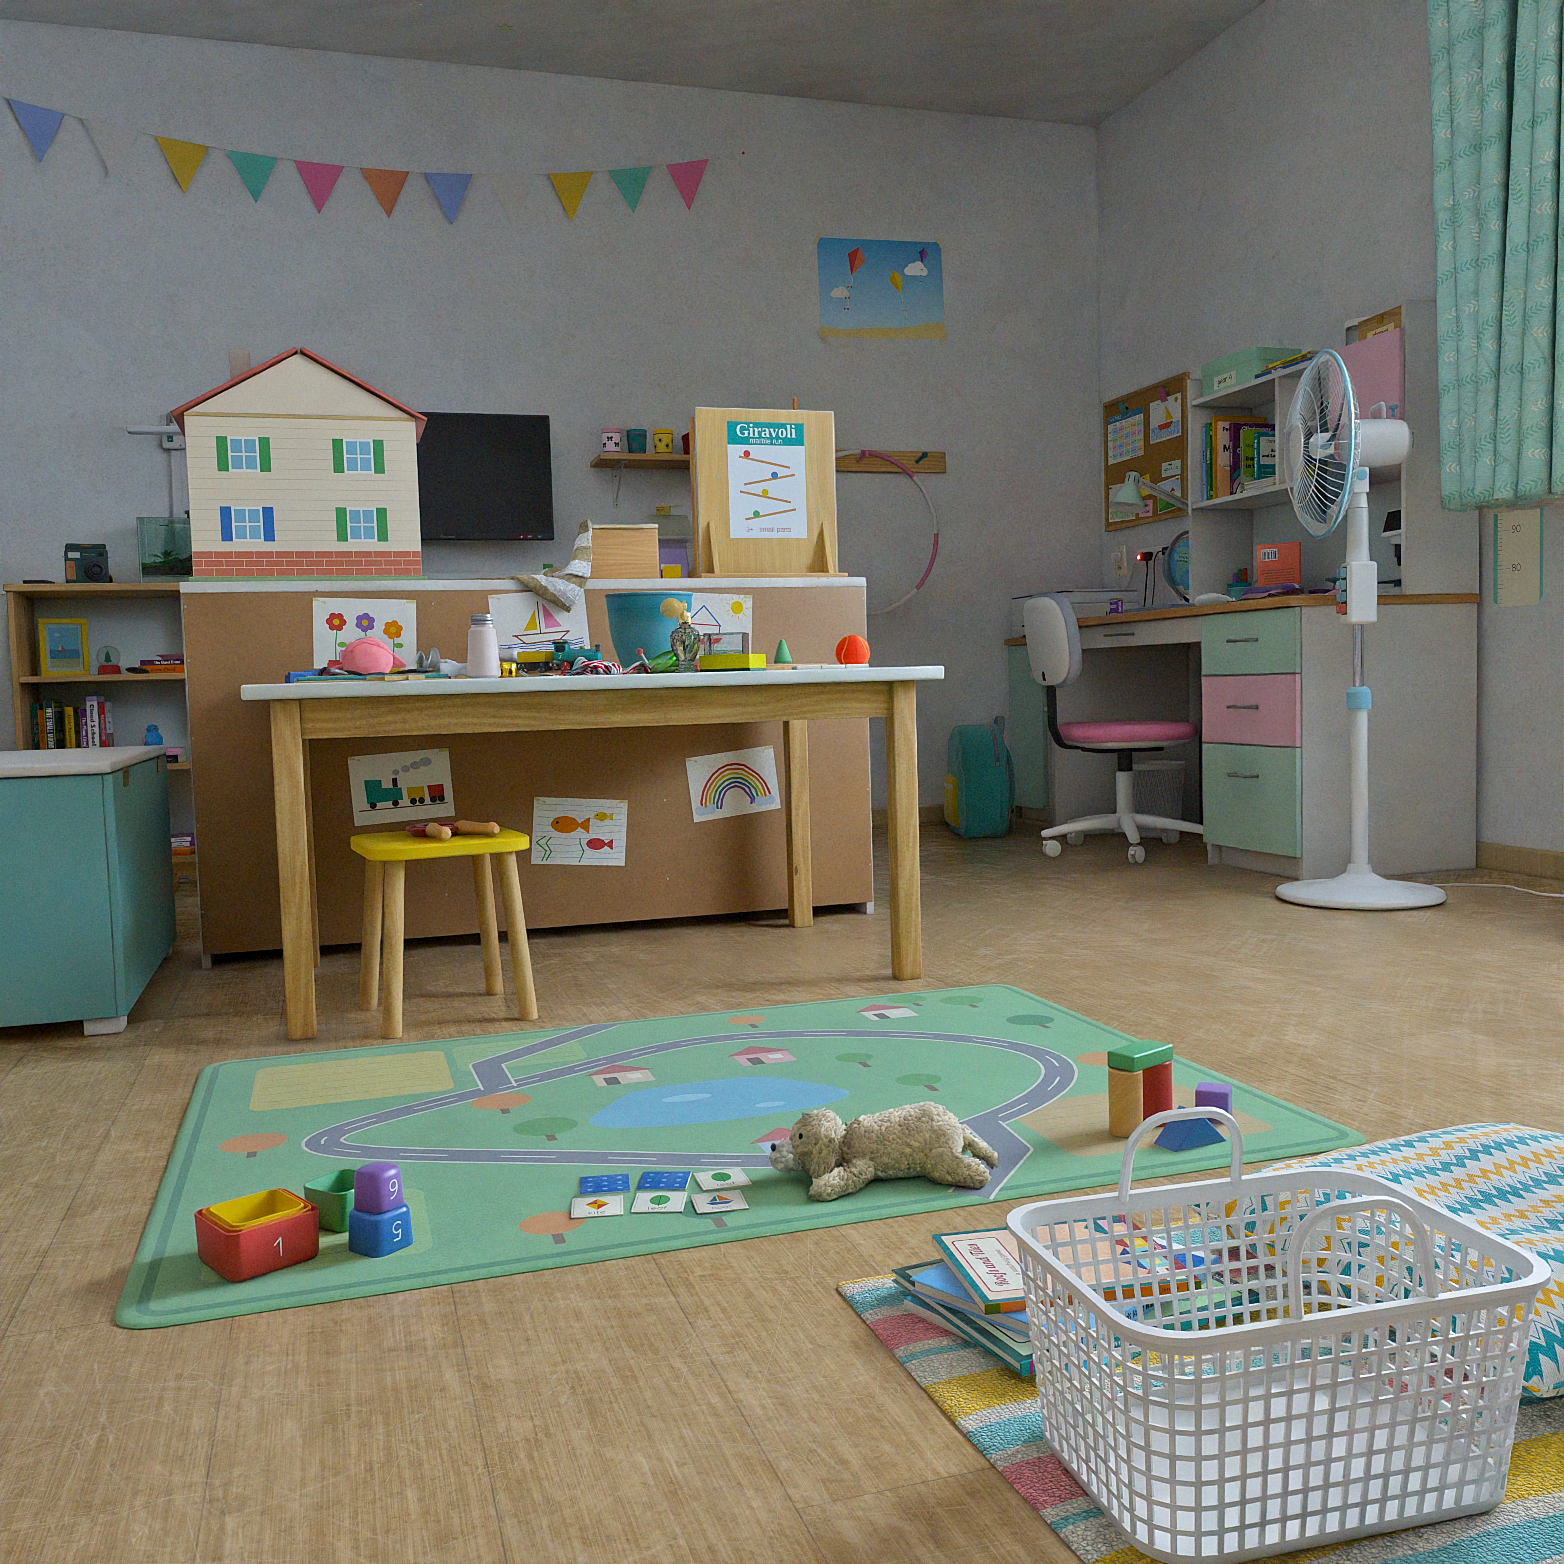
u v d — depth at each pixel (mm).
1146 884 3702
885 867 4192
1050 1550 898
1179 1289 1176
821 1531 925
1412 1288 1034
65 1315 1287
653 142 4993
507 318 4878
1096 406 5569
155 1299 1306
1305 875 3650
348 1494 985
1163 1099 1709
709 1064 2057
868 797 3342
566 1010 2450
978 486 5438
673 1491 977
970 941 2977
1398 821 3727
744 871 3261
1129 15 4577
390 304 4761
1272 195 4519
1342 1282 1179
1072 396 5535
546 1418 1080
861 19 4549
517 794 3096
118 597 4535
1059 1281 941
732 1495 970
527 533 4820
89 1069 2151
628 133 4965
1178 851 4359
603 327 4978
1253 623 3763
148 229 4529
